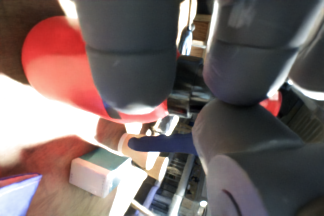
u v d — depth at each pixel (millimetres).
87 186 338
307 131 7561
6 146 226
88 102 187
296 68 52
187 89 166
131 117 188
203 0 5175
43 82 197
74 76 175
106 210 557
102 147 435
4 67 203
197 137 52
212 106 51
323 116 2964
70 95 192
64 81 183
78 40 175
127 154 511
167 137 186
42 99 257
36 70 193
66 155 331
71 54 174
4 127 219
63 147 319
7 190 200
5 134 222
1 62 199
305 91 53
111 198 571
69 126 321
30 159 263
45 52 184
